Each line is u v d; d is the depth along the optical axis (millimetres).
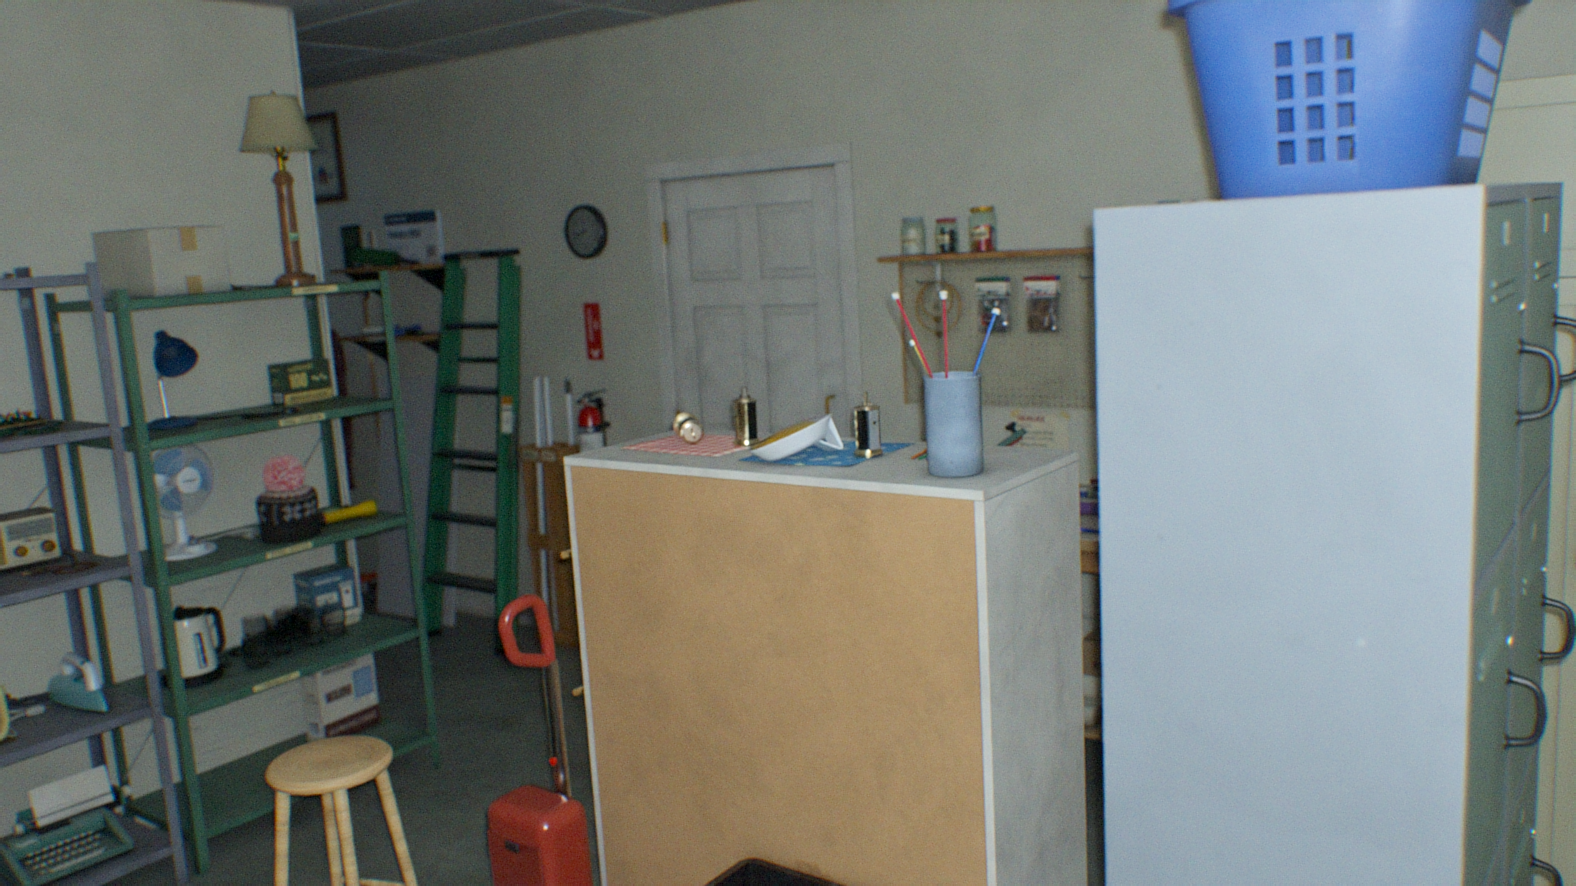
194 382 4168
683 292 5187
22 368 3743
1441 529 1368
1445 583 1375
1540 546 1891
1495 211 1363
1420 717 1413
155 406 4068
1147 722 1612
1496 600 1527
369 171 6275
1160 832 1627
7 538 3560
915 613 2235
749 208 4915
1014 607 2230
